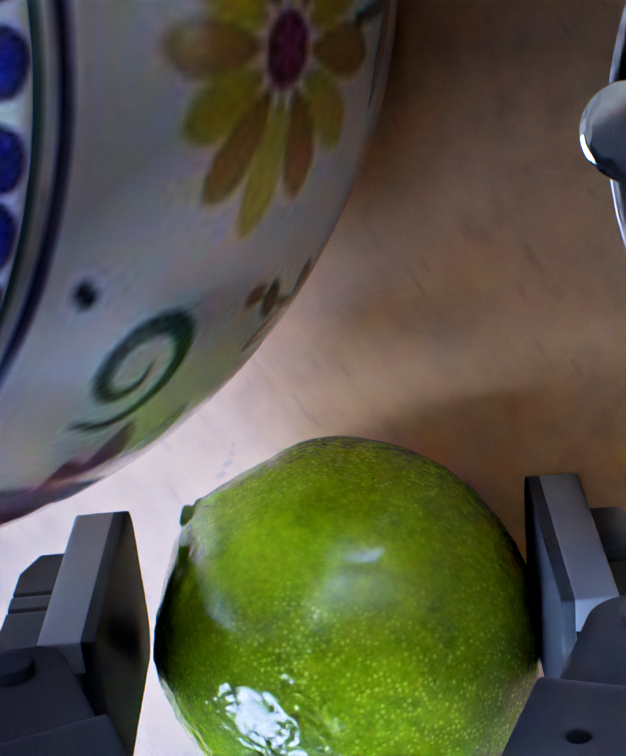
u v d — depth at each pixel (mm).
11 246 116
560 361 215
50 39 115
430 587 190
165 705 254
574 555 186
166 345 147
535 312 213
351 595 187
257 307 160
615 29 193
